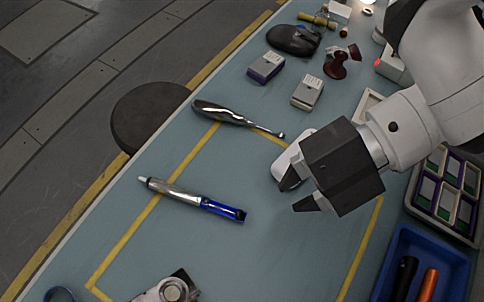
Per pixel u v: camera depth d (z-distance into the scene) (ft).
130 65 5.921
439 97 0.922
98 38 6.293
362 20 3.106
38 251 3.833
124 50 6.136
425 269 1.722
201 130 2.114
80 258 1.564
